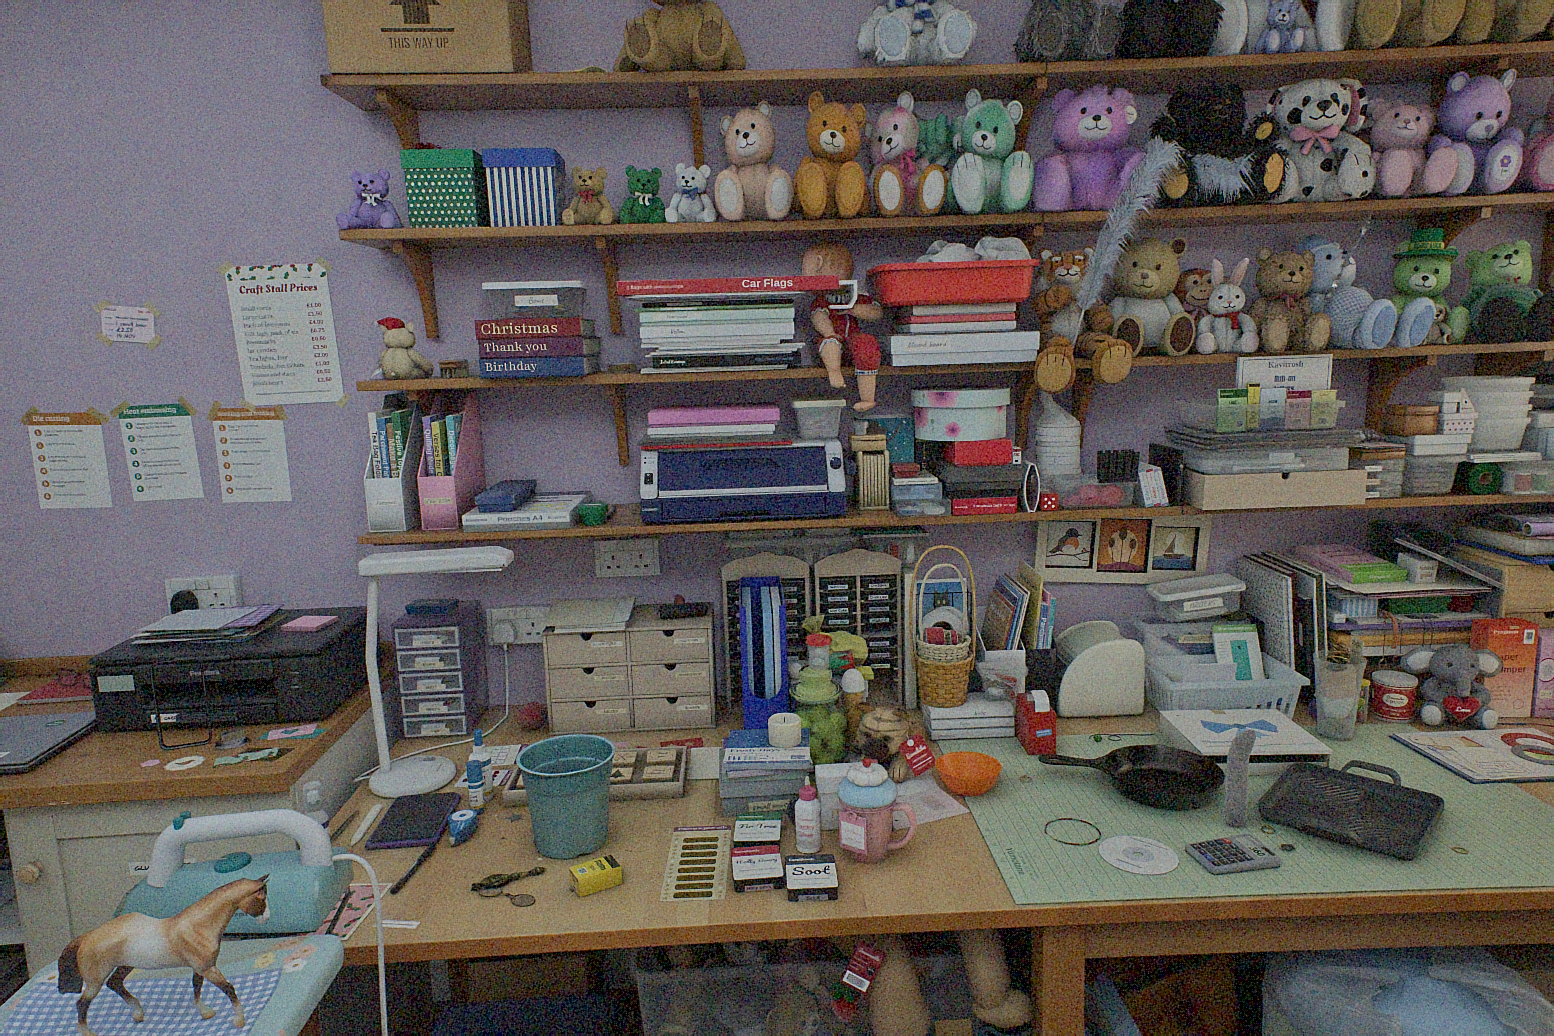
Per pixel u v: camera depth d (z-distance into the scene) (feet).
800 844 5.420
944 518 6.945
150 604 7.538
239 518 7.454
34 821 5.776
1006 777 6.241
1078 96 6.641
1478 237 7.486
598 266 7.247
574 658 7.047
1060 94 6.728
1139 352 6.970
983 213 6.672
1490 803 5.801
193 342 7.223
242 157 7.022
